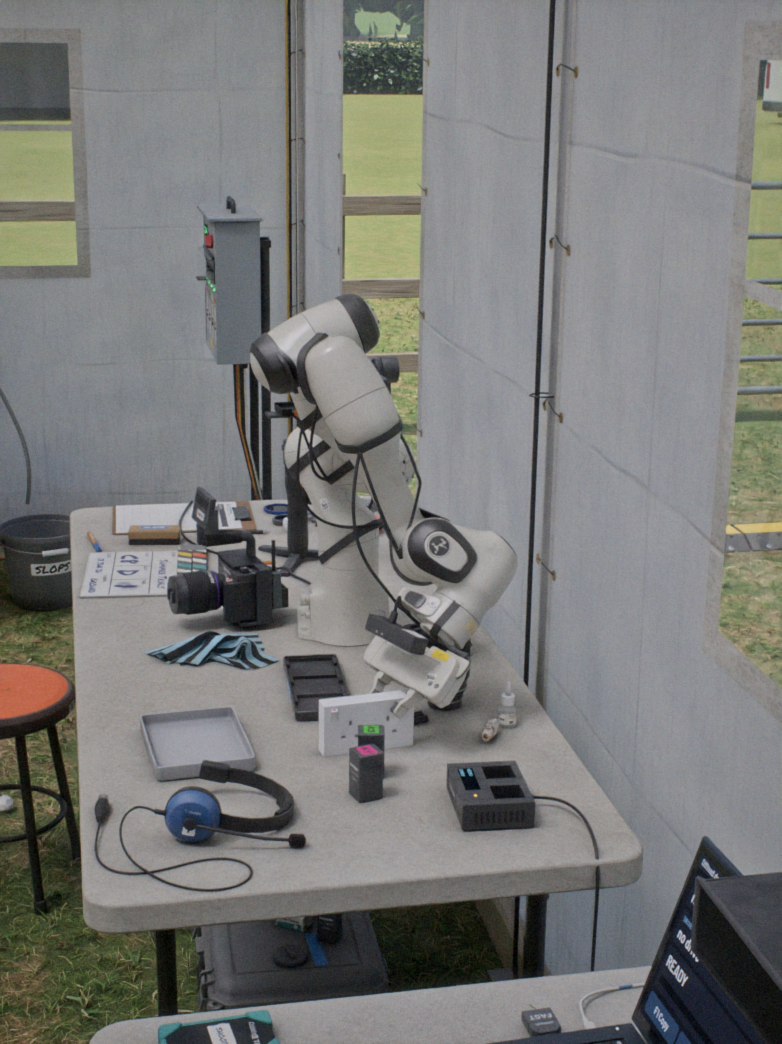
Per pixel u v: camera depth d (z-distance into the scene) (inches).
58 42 209.09
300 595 117.72
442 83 138.94
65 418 223.23
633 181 93.53
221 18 212.17
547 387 112.53
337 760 96.13
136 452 226.64
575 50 103.13
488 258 126.52
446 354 142.42
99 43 210.20
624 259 95.35
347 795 91.68
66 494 226.33
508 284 121.10
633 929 99.53
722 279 81.66
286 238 220.56
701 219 84.38
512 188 118.92
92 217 216.17
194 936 124.30
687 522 87.94
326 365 97.41
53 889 138.20
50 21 208.19
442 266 142.84
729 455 81.88
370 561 113.78
